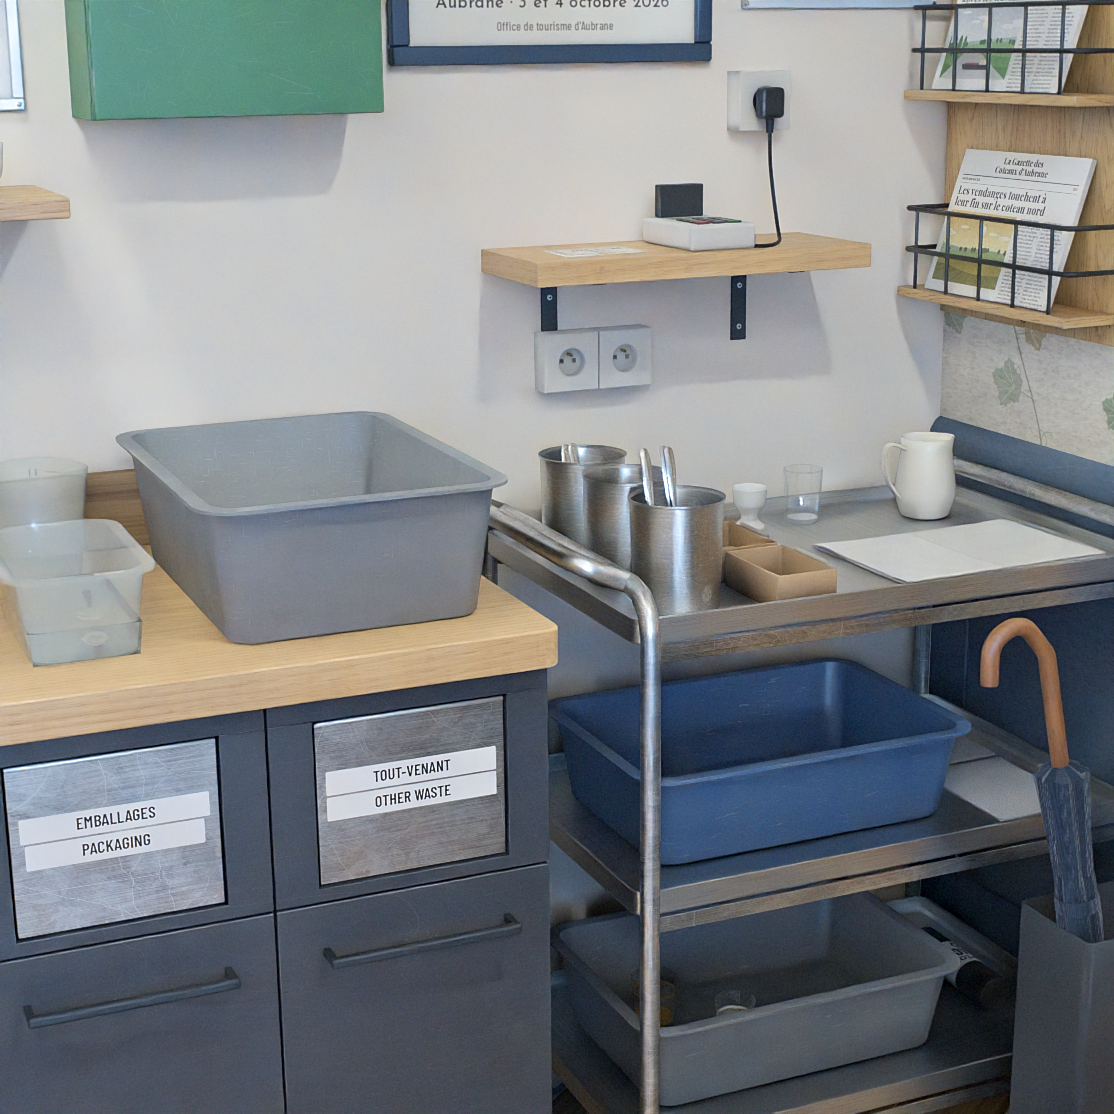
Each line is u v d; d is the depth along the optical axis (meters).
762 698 2.859
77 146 2.445
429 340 2.690
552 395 2.783
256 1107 2.208
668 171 2.773
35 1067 2.091
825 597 2.380
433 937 2.248
